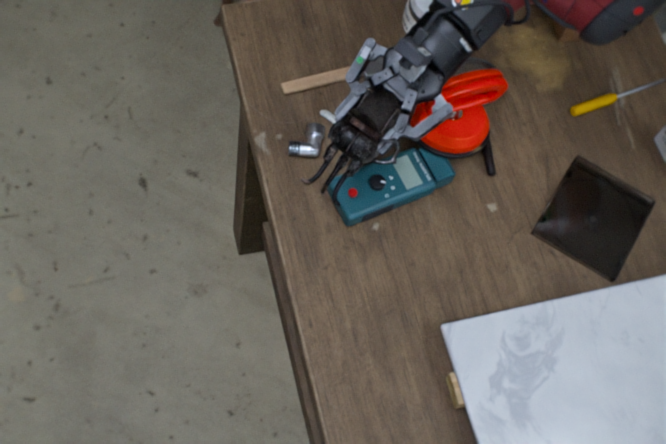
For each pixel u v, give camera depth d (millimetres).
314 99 1296
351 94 1119
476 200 1258
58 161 2040
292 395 1883
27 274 1927
